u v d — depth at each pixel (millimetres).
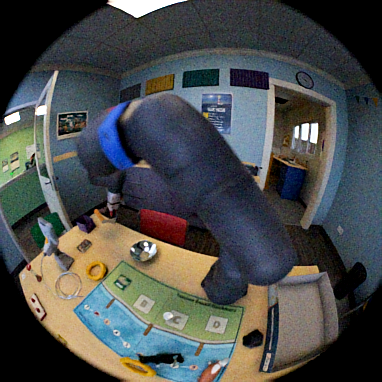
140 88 1650
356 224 675
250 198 158
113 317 205
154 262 487
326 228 1376
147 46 879
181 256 535
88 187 1730
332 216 1283
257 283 138
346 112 718
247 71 1119
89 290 265
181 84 1477
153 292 349
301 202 2524
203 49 1076
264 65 1008
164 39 789
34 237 337
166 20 412
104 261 428
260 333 167
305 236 1499
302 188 2571
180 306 310
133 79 1598
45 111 349
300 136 2816
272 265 128
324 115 1410
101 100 1484
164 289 369
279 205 2471
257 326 212
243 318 255
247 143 1567
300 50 476
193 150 130
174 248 578
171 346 157
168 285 388
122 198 2159
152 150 134
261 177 1658
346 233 843
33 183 1215
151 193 1714
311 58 495
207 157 136
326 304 149
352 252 590
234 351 133
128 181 1810
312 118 1917
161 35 691
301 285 316
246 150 1608
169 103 120
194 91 1480
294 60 742
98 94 1363
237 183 151
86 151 127
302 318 168
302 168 2346
